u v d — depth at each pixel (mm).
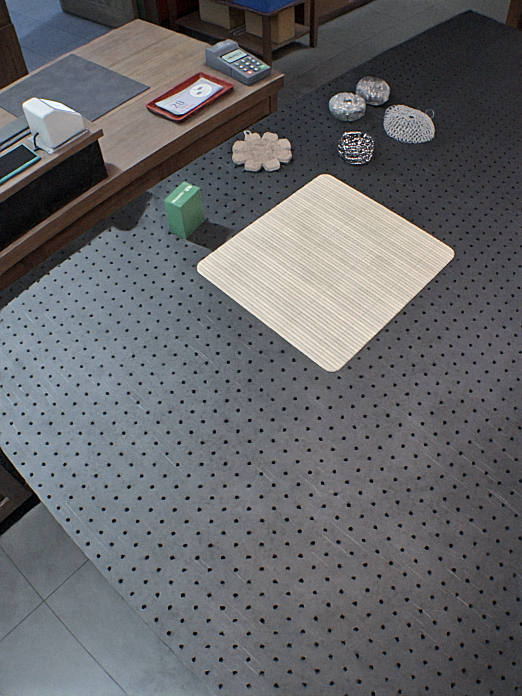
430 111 1352
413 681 674
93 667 1445
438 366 942
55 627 1507
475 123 1326
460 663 683
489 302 1014
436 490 824
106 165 1225
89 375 954
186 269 1073
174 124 1302
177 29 3348
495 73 1471
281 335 982
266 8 2749
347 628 719
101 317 1017
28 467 858
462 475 835
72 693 1400
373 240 1098
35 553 1632
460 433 873
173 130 1288
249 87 1384
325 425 889
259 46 3039
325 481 839
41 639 1485
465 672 677
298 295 1027
